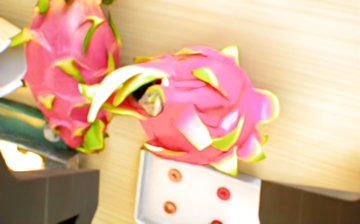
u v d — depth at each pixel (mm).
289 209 115
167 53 419
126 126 462
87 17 380
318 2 357
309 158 401
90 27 378
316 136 392
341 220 89
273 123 403
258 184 416
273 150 411
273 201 126
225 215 447
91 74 383
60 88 381
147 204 479
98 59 386
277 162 413
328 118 383
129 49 432
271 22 375
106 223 515
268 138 409
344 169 392
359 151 382
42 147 481
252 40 386
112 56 397
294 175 411
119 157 478
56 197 103
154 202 475
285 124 399
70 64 373
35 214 92
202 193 449
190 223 466
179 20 404
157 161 457
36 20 393
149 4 410
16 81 476
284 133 402
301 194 108
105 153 483
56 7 387
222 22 390
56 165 467
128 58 436
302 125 393
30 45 386
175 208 465
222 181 436
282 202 120
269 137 408
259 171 423
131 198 490
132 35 426
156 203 474
